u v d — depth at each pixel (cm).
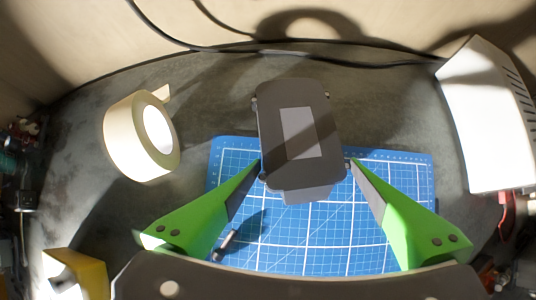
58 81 22.2
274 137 15.4
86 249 17.1
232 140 20.1
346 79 22.2
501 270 10.7
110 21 16.1
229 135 20.7
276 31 23.7
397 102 21.0
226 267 5.3
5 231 15.6
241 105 21.6
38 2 7.0
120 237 17.8
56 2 8.8
